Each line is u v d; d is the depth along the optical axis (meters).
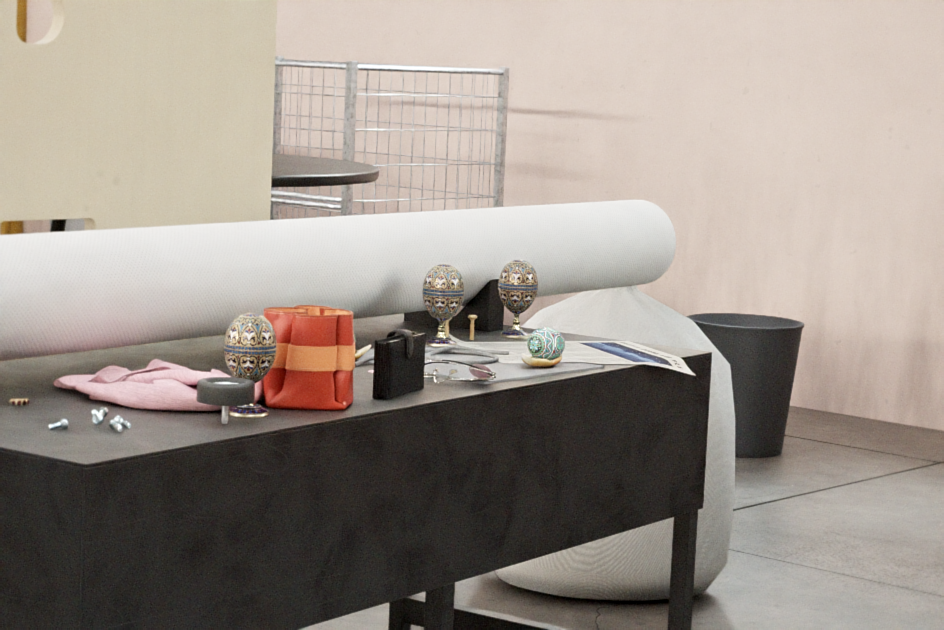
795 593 4.113
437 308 2.863
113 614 2.045
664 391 2.873
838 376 6.295
